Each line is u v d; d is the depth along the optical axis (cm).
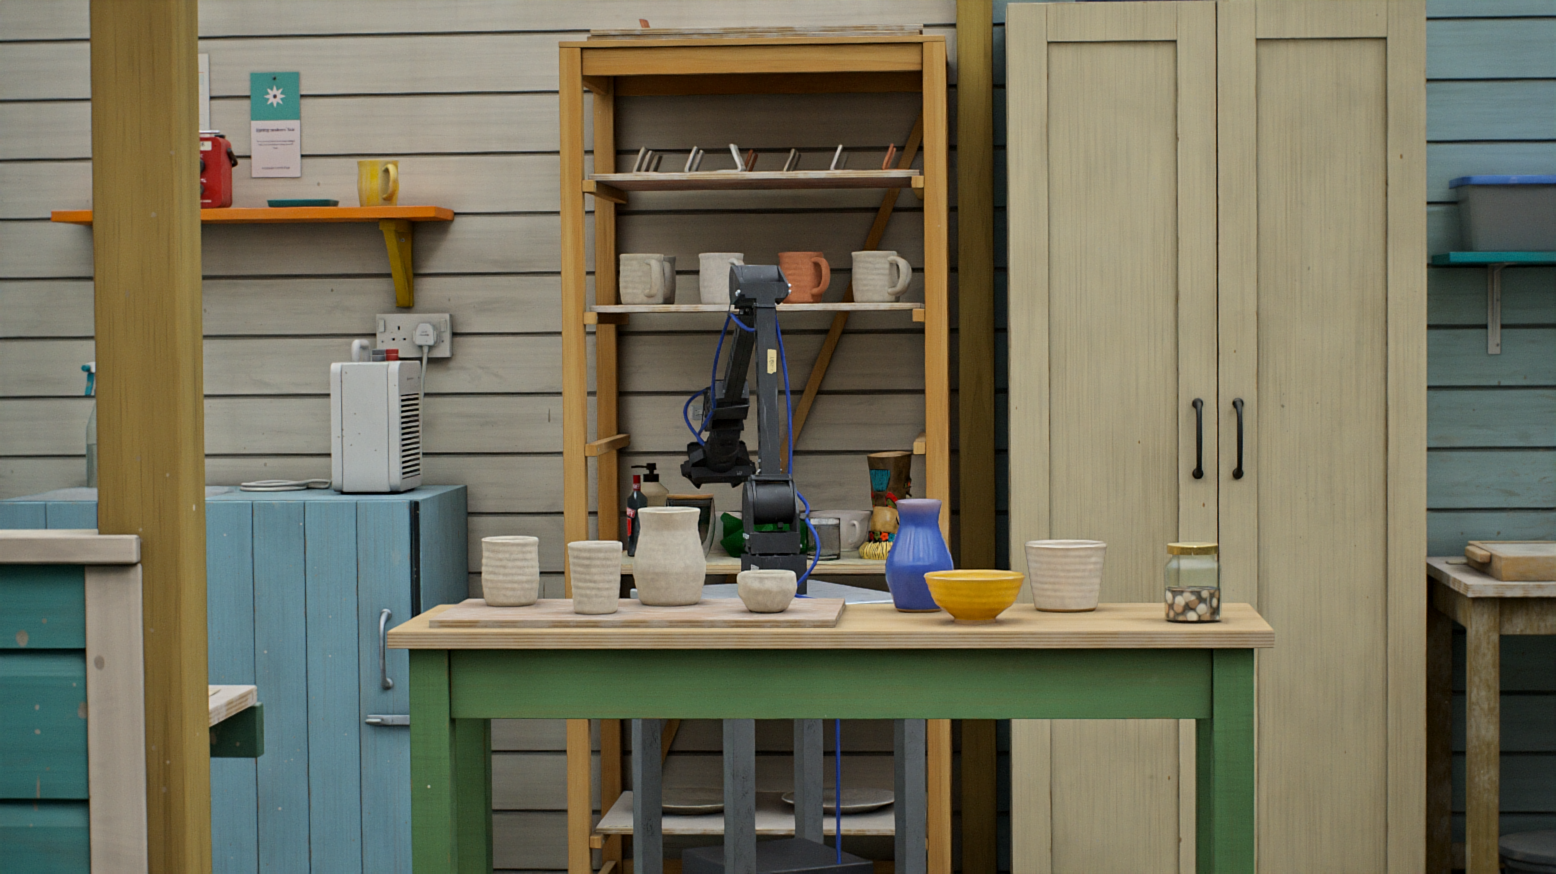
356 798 530.1
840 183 543.1
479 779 423.0
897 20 567.0
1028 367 527.6
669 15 570.1
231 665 530.7
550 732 577.5
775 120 569.4
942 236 518.0
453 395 576.6
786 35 521.4
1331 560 526.0
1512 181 538.9
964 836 563.0
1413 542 524.0
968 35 556.7
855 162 568.7
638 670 393.1
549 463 575.3
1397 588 524.6
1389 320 522.7
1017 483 528.6
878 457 535.9
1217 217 525.3
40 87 579.4
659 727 492.8
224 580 530.1
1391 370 523.1
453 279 575.2
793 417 570.1
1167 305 526.2
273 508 529.0
